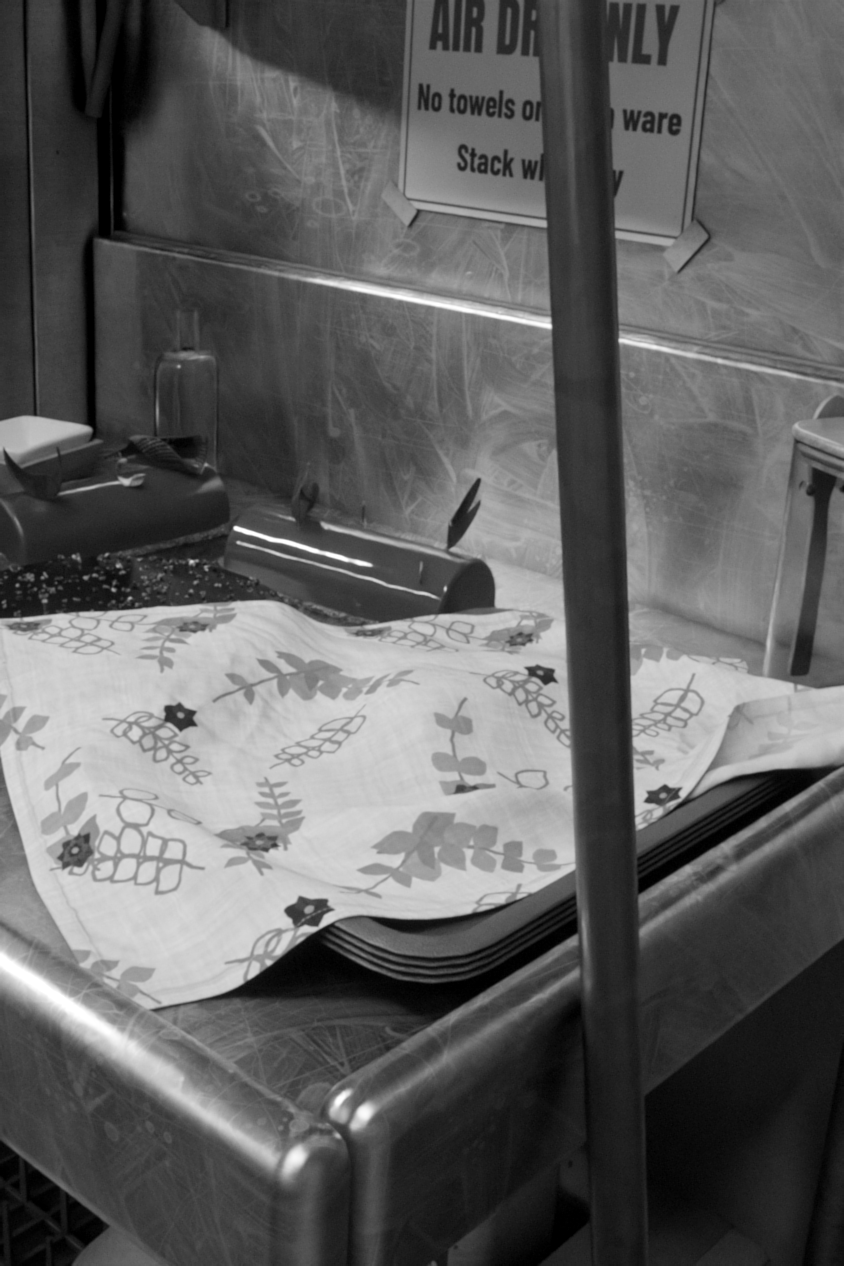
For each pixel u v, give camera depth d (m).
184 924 0.787
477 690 0.982
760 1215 1.404
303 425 1.503
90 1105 0.635
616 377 0.595
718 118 1.181
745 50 1.153
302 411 1.499
